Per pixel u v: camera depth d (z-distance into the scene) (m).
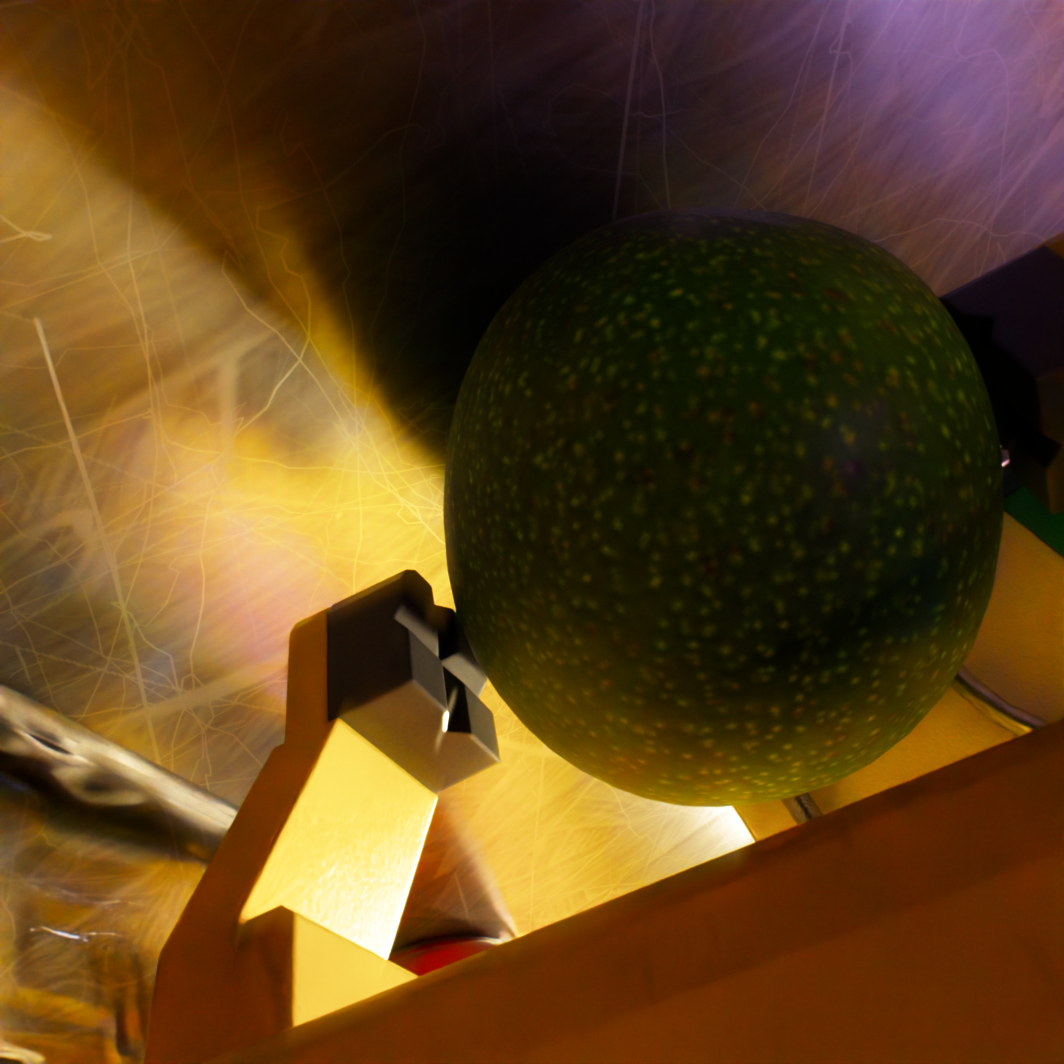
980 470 0.070
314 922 0.073
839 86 0.106
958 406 0.068
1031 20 0.110
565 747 0.085
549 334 0.072
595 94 0.096
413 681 0.083
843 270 0.068
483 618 0.082
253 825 0.079
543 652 0.076
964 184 0.122
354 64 0.086
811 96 0.105
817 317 0.066
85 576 0.109
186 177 0.086
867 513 0.065
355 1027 0.054
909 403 0.065
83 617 0.113
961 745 0.144
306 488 0.113
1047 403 0.073
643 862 0.212
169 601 0.116
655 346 0.067
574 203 0.103
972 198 0.124
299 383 0.104
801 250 0.069
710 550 0.066
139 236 0.088
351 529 0.120
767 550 0.065
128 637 0.117
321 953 0.071
